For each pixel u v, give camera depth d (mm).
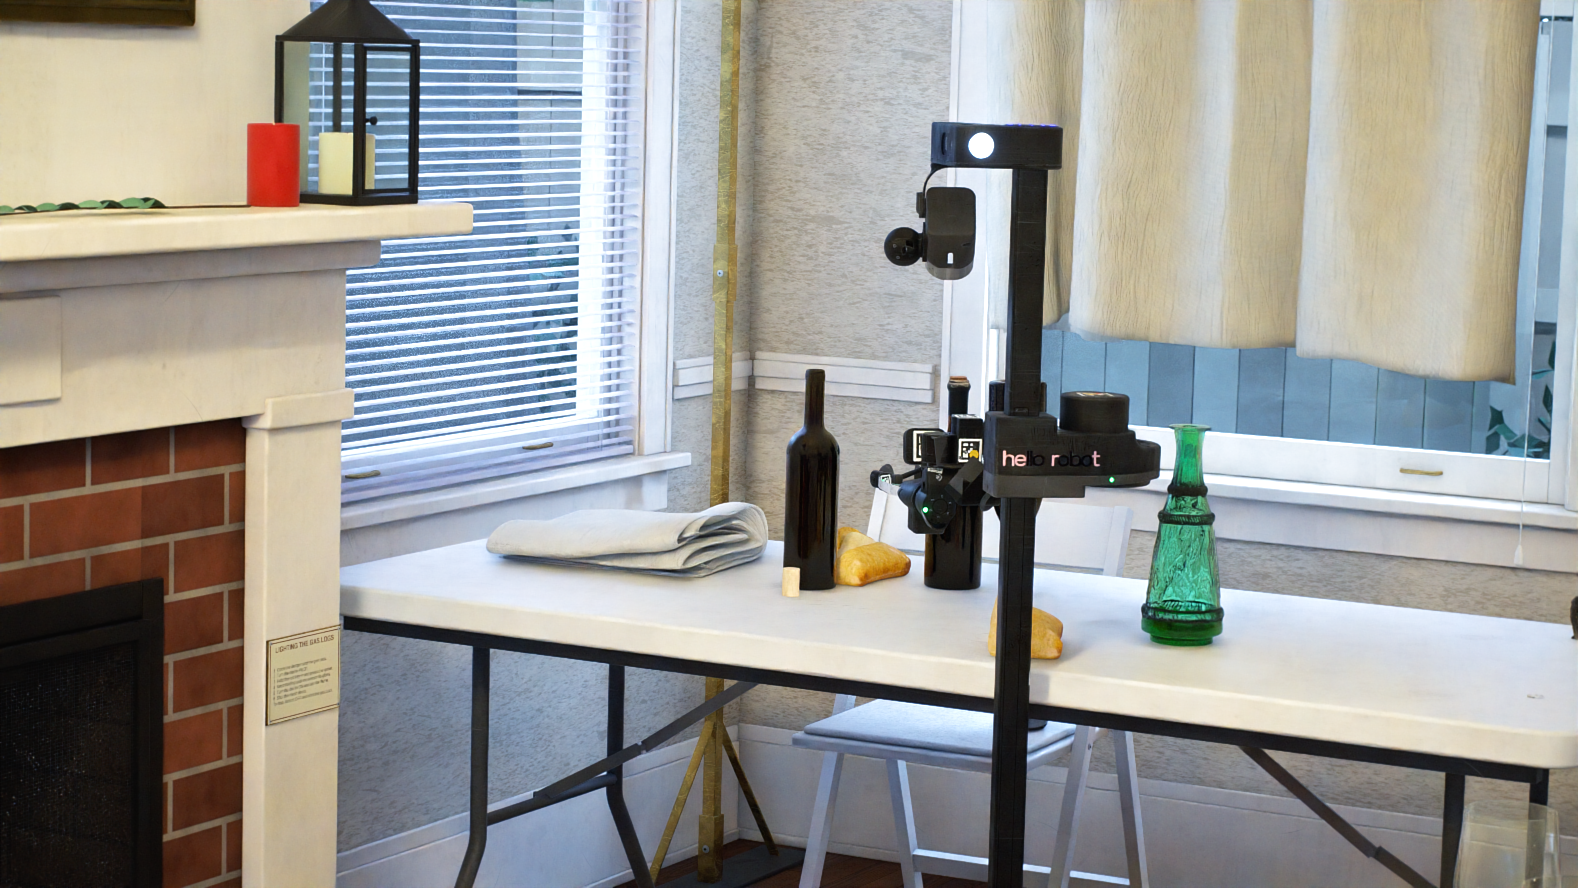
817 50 6202
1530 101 5224
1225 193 5395
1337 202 5287
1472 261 5186
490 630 4556
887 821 6260
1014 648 4078
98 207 3809
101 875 4174
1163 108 5470
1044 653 4233
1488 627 4572
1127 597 4743
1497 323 5198
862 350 6212
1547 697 4073
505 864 5704
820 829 5402
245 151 4218
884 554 4846
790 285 6273
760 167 6281
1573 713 3976
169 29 4070
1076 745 5262
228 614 4262
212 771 4259
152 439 4103
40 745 3937
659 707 6141
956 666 4220
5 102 3828
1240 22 5352
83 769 4008
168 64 4074
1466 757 3913
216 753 4263
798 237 6255
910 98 6119
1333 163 5281
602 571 4848
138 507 4090
